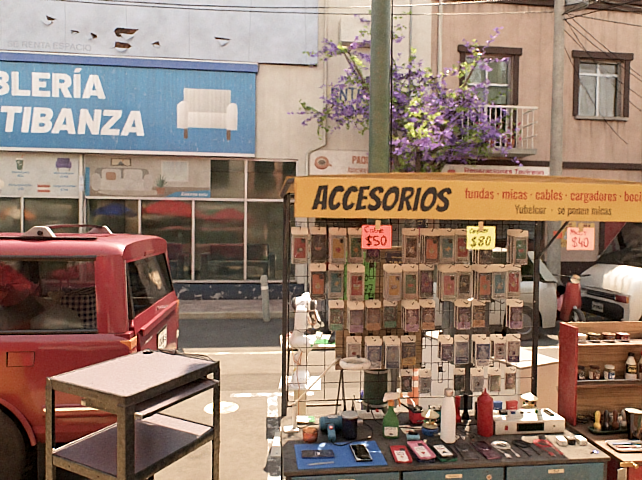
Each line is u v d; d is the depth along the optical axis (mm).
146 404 2360
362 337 2837
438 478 2167
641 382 2715
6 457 3041
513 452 2297
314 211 1758
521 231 2704
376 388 2876
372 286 2835
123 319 3147
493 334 2765
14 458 3047
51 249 3172
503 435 2483
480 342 2707
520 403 3638
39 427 3054
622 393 2842
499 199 1836
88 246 3212
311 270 2615
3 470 3042
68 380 2427
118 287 3177
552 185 1858
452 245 2693
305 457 2203
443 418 2392
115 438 2646
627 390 2845
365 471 2131
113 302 3158
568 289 8261
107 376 2497
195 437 2671
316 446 2329
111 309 3149
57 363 3040
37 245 3177
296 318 4011
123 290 3186
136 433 2712
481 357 2700
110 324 3133
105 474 2261
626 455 2322
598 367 2720
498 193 1835
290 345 4071
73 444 2569
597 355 2818
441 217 1812
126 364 2712
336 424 2493
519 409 2654
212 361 2787
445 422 2385
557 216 1864
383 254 2838
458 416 2641
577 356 2649
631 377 2743
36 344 3040
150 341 3592
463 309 2709
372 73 2866
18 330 3065
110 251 3212
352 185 1771
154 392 2347
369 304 2655
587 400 2818
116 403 2221
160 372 2575
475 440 2421
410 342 2701
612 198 1887
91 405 2373
